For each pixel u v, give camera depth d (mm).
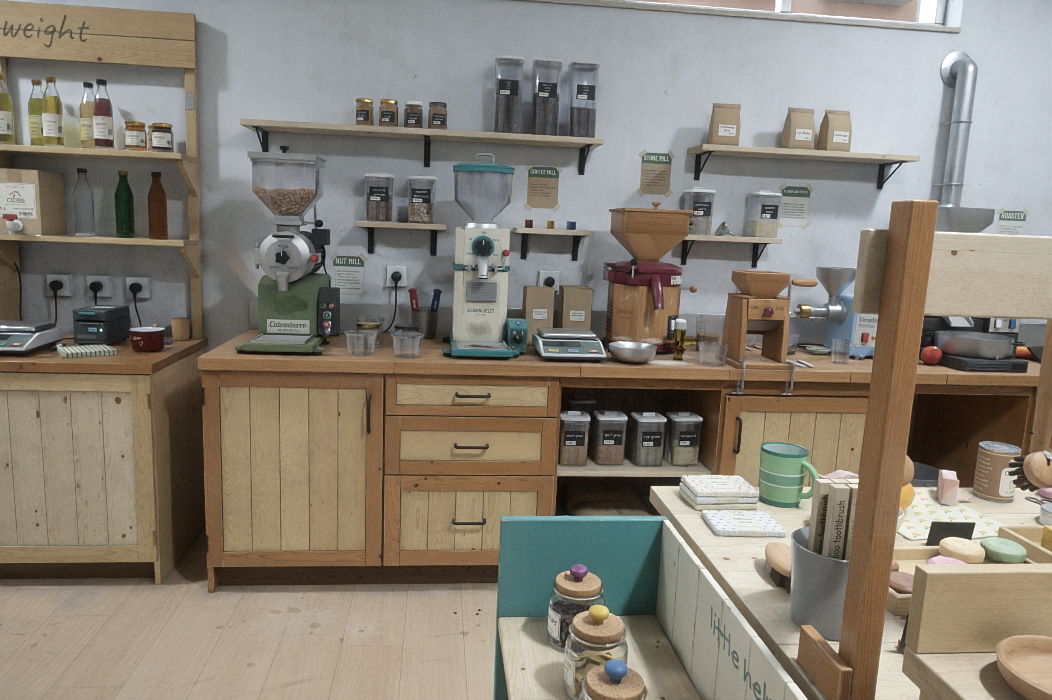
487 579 2767
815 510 1005
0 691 2036
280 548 2602
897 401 781
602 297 3253
